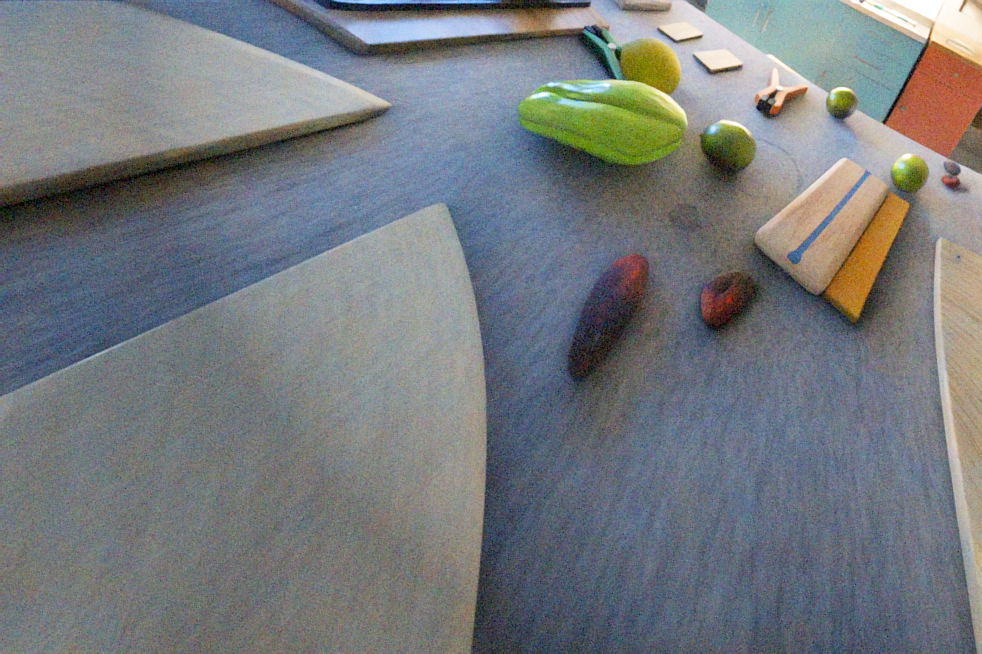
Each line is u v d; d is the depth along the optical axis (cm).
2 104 19.6
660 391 14.7
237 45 23.3
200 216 17.3
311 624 11.4
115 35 23.0
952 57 194.7
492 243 16.9
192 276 15.9
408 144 20.1
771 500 14.1
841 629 13.7
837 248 24.9
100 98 20.1
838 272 22.9
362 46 24.8
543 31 33.7
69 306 15.5
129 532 12.2
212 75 21.5
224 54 22.7
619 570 12.7
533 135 22.6
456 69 25.5
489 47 28.8
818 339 18.5
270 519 12.1
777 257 22.3
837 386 17.1
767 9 226.6
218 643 11.4
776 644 13.1
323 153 19.3
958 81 193.6
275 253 16.3
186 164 18.8
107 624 11.6
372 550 11.9
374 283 15.0
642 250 18.9
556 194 19.6
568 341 14.9
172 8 26.2
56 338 15.0
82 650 11.4
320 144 19.7
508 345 14.7
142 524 12.2
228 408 13.2
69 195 17.8
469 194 18.4
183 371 13.7
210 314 14.5
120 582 11.8
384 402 13.2
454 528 12.0
